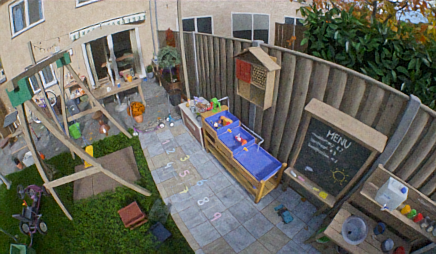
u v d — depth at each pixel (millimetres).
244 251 1245
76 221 1124
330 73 1220
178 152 2720
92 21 3812
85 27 3613
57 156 2058
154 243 1248
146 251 1127
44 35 2654
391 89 744
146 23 5173
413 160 593
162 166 2420
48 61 1079
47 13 2406
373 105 912
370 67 1320
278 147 2058
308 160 1470
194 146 2861
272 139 2165
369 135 882
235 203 1872
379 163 842
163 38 4999
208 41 2672
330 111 1186
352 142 1010
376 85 851
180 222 1585
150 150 2722
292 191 1954
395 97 727
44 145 2265
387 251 414
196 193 2012
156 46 5825
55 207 1098
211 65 2846
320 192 1324
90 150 1923
